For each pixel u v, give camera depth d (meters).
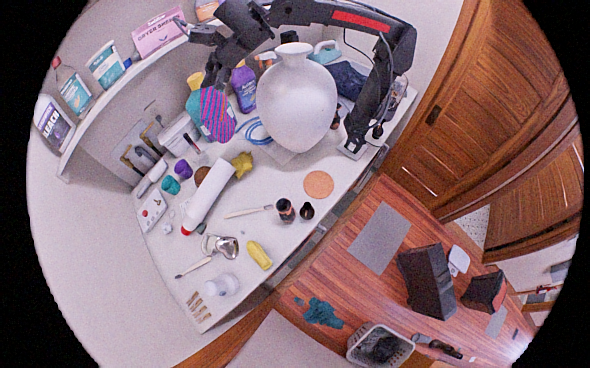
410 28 0.191
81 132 0.151
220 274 0.382
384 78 0.323
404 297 1.101
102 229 0.243
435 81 0.650
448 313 0.618
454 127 0.789
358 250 1.337
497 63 0.311
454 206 1.135
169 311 0.293
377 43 0.292
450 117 0.780
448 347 0.615
